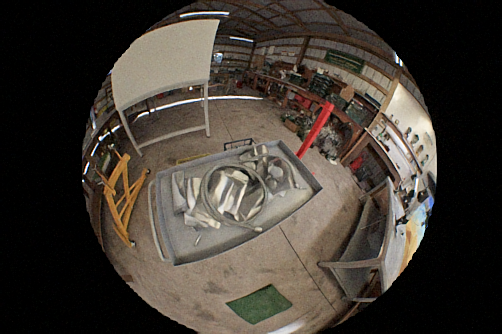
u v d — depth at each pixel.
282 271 0.636
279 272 0.628
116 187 0.456
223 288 0.435
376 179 1.606
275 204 0.498
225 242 0.340
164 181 0.416
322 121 0.835
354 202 1.327
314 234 0.924
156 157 1.050
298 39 1.743
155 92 0.567
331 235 0.926
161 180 0.412
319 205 1.179
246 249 0.742
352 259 0.520
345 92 1.450
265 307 0.326
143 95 0.470
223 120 1.908
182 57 0.453
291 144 1.859
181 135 1.420
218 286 0.438
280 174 0.415
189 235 0.312
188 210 0.345
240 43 3.266
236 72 4.985
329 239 0.891
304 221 1.013
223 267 0.584
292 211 0.490
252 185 0.538
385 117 0.975
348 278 0.362
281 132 2.052
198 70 0.685
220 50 3.248
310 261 0.714
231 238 0.357
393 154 1.013
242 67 4.823
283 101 3.274
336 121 2.035
